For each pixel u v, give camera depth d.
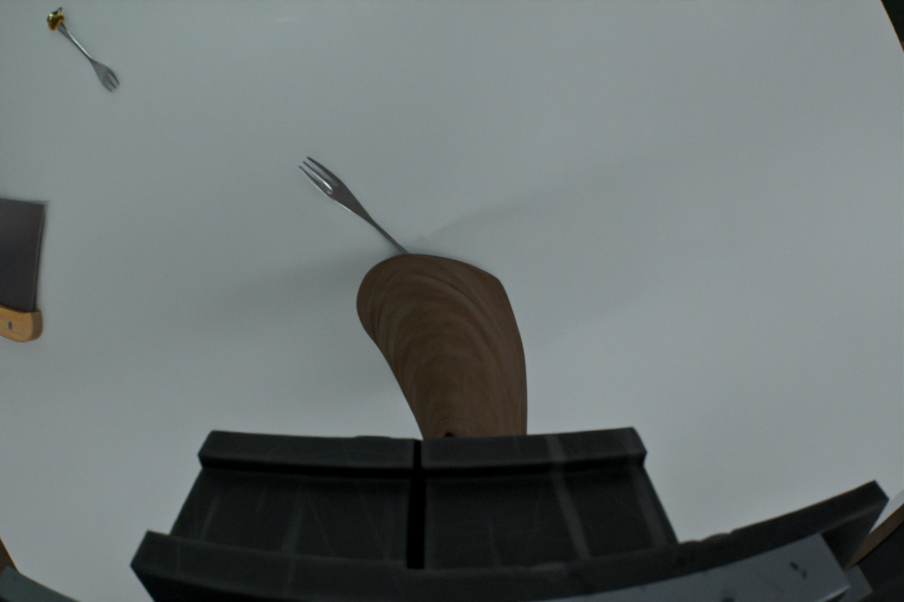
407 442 0.055
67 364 0.359
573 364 0.356
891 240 0.345
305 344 0.356
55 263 0.352
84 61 0.337
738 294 0.351
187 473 0.365
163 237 0.350
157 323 0.355
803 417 0.359
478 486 0.051
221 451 0.052
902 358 0.355
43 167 0.345
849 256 0.347
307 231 0.349
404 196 0.347
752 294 0.351
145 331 0.356
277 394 0.359
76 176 0.346
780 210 0.345
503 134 0.343
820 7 0.326
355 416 0.359
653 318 0.353
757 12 0.330
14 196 0.347
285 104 0.342
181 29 0.336
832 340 0.353
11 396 0.363
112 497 0.369
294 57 0.339
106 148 0.344
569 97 0.341
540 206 0.347
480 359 0.194
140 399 0.361
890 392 0.358
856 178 0.341
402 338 0.203
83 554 0.377
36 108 0.340
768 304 0.351
